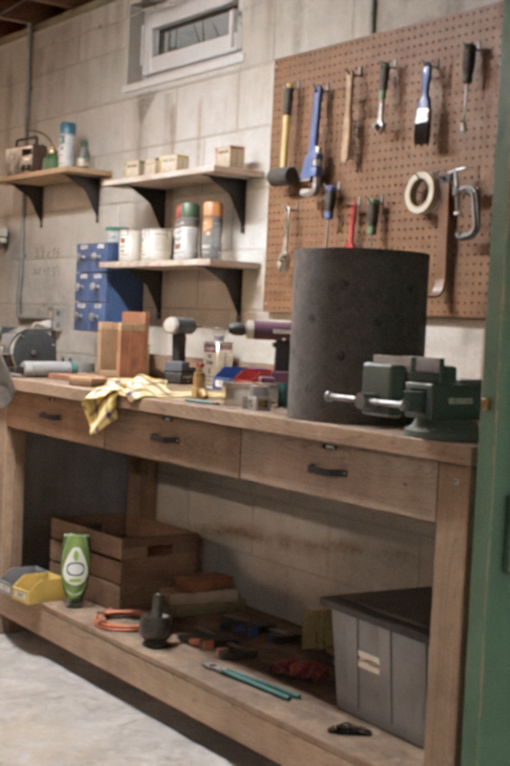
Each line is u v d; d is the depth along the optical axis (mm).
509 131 2036
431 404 2494
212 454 3205
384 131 3563
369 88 3619
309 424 2802
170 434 3378
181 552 4068
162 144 4644
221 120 4312
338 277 2783
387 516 3578
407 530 3510
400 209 3504
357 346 2778
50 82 5433
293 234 3918
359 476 2720
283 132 3878
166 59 4712
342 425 2761
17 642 4223
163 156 4372
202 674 3304
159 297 4636
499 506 2072
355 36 3716
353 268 2772
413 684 2800
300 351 2857
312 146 3752
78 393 3741
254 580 4121
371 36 3614
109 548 3982
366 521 3657
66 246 5291
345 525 3734
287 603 3969
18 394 4196
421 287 2844
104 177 5013
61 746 3222
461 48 3309
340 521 3754
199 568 4402
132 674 3541
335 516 3774
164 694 3394
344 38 3757
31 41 5588
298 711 3023
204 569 4375
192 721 3472
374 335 2778
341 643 3032
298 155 3900
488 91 3227
